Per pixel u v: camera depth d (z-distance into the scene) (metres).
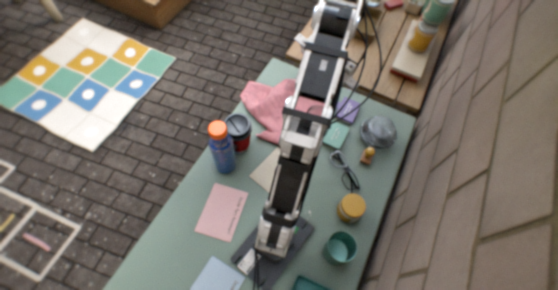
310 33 1.290
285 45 2.220
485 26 0.838
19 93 1.892
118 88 1.950
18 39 2.115
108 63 2.045
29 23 2.195
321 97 0.581
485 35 0.799
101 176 1.667
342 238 0.837
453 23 1.357
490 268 0.351
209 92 1.979
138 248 0.824
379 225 0.957
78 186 1.633
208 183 0.923
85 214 1.565
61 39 2.117
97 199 1.605
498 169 0.433
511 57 0.578
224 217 0.874
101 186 1.640
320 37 0.562
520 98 0.466
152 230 0.849
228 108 1.926
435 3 1.068
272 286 0.796
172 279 0.792
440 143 0.743
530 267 0.296
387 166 0.982
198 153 1.764
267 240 0.702
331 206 0.909
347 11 0.545
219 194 0.906
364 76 1.189
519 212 0.348
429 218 0.595
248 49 2.181
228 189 0.915
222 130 0.766
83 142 1.748
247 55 2.153
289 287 0.797
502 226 0.366
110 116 1.844
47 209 1.567
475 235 0.418
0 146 1.722
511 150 0.423
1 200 1.577
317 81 0.551
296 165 0.621
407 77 1.187
